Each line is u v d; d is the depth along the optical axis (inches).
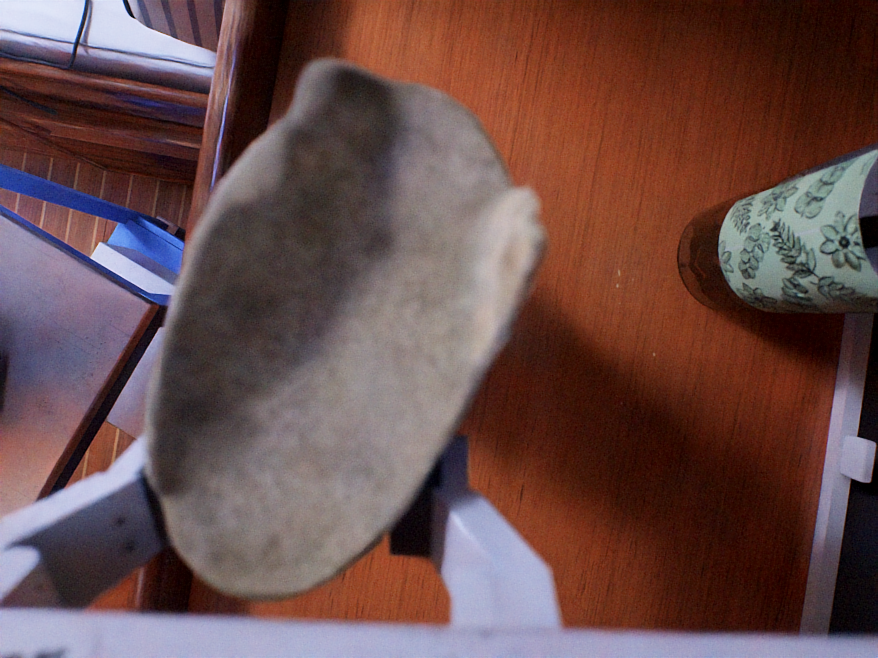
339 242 3.16
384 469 3.07
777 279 8.19
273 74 10.59
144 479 3.33
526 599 2.53
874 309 7.15
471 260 2.81
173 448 2.95
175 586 10.11
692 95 11.20
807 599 11.54
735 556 11.51
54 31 21.39
